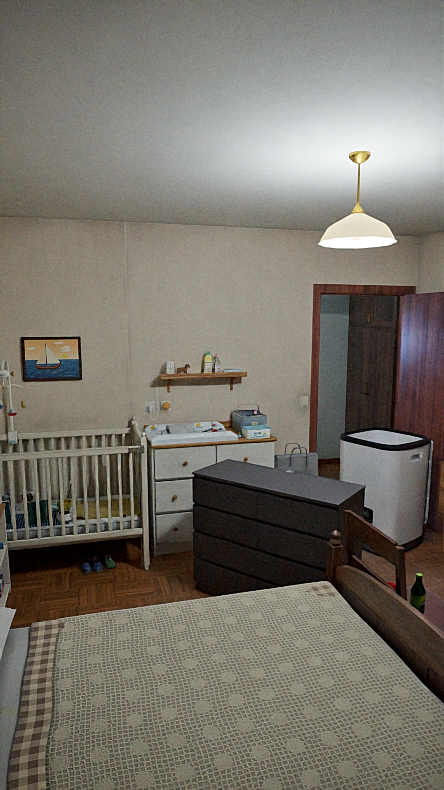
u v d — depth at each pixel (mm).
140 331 4103
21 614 3118
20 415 3958
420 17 1269
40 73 1564
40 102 1775
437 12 1246
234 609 2169
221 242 4165
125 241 3968
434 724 1531
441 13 1250
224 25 1312
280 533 2944
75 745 1459
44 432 3967
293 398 4541
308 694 1667
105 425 4142
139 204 3359
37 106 1808
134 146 2239
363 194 3090
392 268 4605
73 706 1611
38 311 3879
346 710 1595
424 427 4452
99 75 1582
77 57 1470
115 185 2885
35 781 1339
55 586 3456
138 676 1755
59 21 1288
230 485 3136
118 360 4092
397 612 1913
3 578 3340
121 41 1387
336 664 1815
